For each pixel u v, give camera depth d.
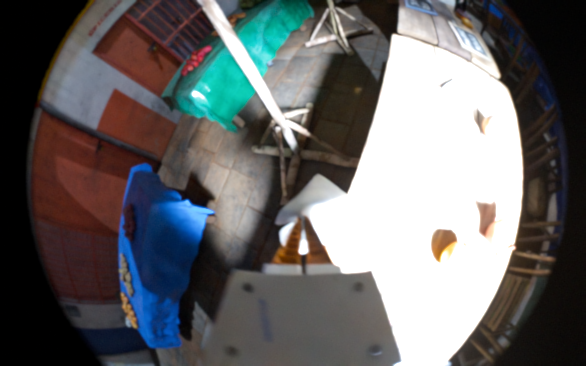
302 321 0.069
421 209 0.290
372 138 0.357
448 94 0.299
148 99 1.446
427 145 0.310
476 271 0.192
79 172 0.769
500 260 0.160
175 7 1.058
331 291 0.087
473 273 0.195
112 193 1.317
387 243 0.298
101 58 0.559
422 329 0.203
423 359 0.158
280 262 0.140
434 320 0.200
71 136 0.556
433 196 0.284
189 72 1.020
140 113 1.411
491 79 0.240
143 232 0.736
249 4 1.050
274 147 1.252
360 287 0.086
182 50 1.615
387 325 0.058
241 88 1.145
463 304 0.179
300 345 0.055
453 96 0.286
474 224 0.228
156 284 0.771
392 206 0.312
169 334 0.814
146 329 0.619
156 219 0.771
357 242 0.319
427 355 0.160
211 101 0.994
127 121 1.278
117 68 0.850
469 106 0.262
